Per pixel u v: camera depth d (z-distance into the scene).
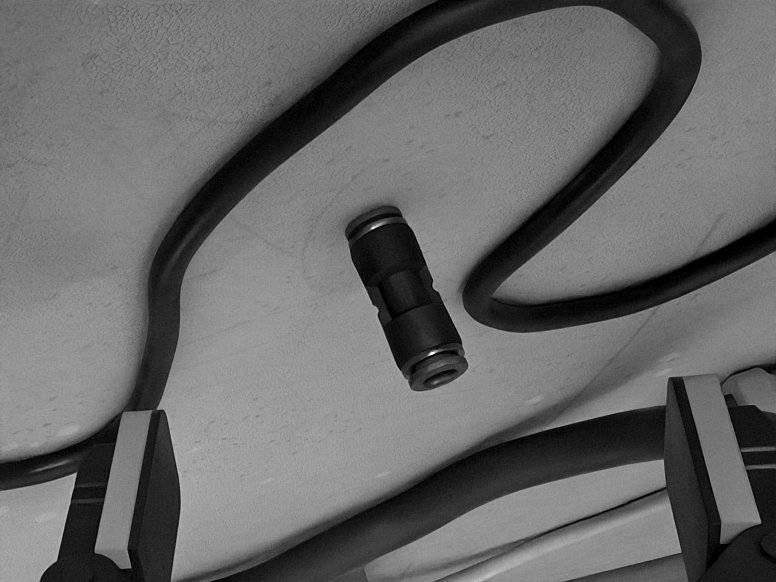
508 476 0.455
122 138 0.241
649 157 0.311
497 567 0.603
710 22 0.268
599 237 0.342
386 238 0.289
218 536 0.465
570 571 0.698
